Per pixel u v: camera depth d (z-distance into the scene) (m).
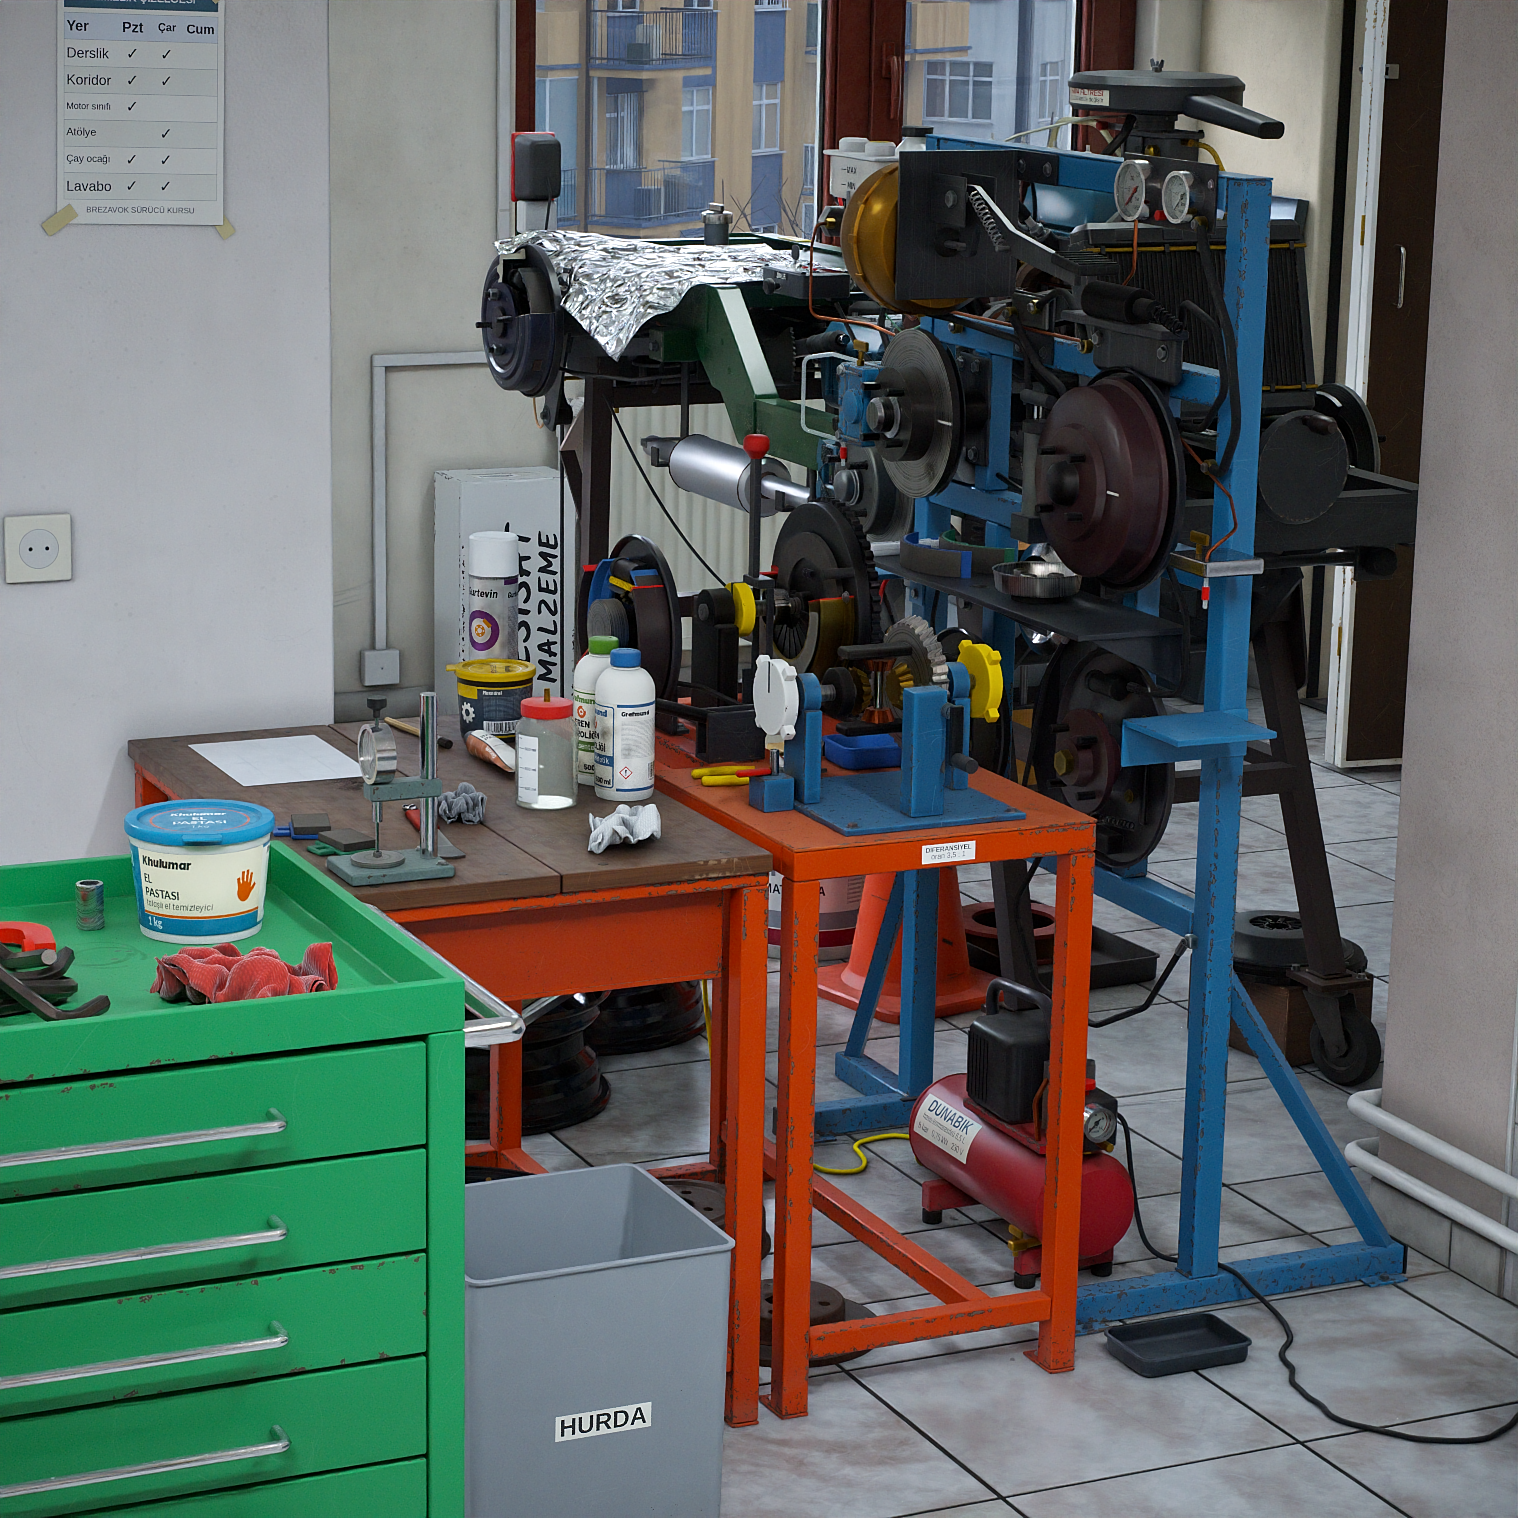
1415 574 4.849
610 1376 3.899
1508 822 4.707
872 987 5.540
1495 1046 4.771
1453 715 4.797
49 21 4.474
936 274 4.888
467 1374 3.844
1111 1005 6.052
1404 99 7.401
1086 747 4.736
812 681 4.370
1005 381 5.045
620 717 4.391
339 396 7.840
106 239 4.562
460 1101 2.824
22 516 4.584
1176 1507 4.153
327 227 4.679
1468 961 4.810
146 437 4.638
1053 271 4.618
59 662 4.653
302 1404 2.823
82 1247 2.718
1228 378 4.406
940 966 6.008
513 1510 3.887
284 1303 2.798
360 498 7.910
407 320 7.868
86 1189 2.720
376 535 7.926
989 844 4.320
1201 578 4.578
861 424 5.063
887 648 4.407
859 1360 4.555
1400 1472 4.258
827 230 5.160
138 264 4.586
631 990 5.767
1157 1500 4.170
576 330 6.716
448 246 7.872
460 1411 2.882
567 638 7.945
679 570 8.126
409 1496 2.879
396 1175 2.815
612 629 4.717
